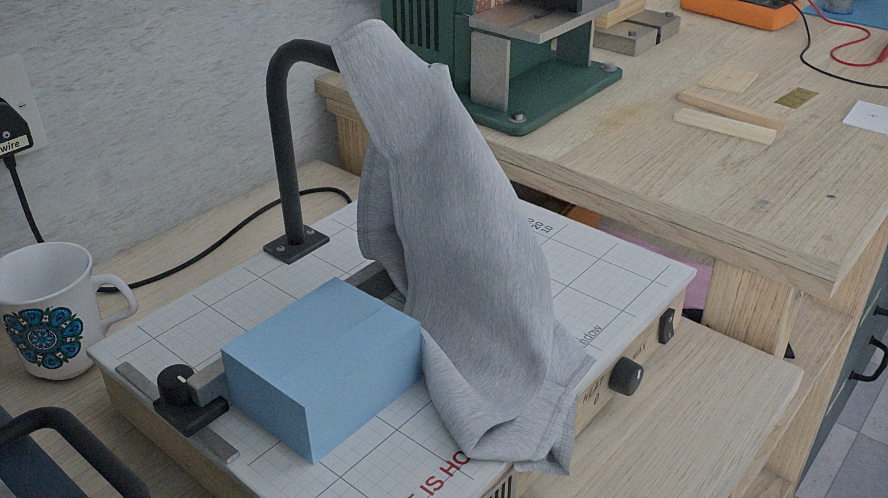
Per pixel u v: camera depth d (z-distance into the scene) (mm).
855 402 1703
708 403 606
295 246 666
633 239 1311
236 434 497
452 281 542
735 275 665
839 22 1072
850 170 712
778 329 660
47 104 681
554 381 526
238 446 488
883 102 842
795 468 1325
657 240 1311
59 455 568
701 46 991
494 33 816
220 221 838
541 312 507
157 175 795
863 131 781
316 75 915
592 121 804
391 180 535
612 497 533
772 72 916
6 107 620
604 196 708
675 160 731
